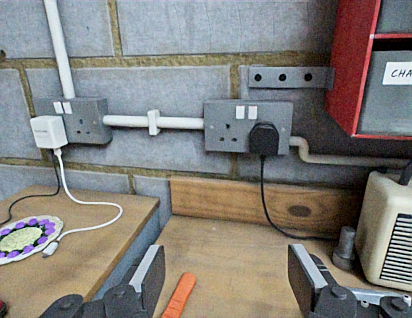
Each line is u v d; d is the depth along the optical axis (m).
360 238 0.411
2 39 0.522
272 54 0.422
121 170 0.572
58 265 0.387
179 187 0.526
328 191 0.464
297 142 0.442
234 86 0.453
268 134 0.403
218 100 0.451
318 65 0.413
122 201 0.553
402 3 0.356
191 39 0.442
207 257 0.436
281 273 0.401
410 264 0.340
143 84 0.489
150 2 0.435
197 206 0.533
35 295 0.339
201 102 0.477
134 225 0.474
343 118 0.315
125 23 0.457
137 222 0.482
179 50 0.452
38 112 0.521
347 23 0.322
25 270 0.379
